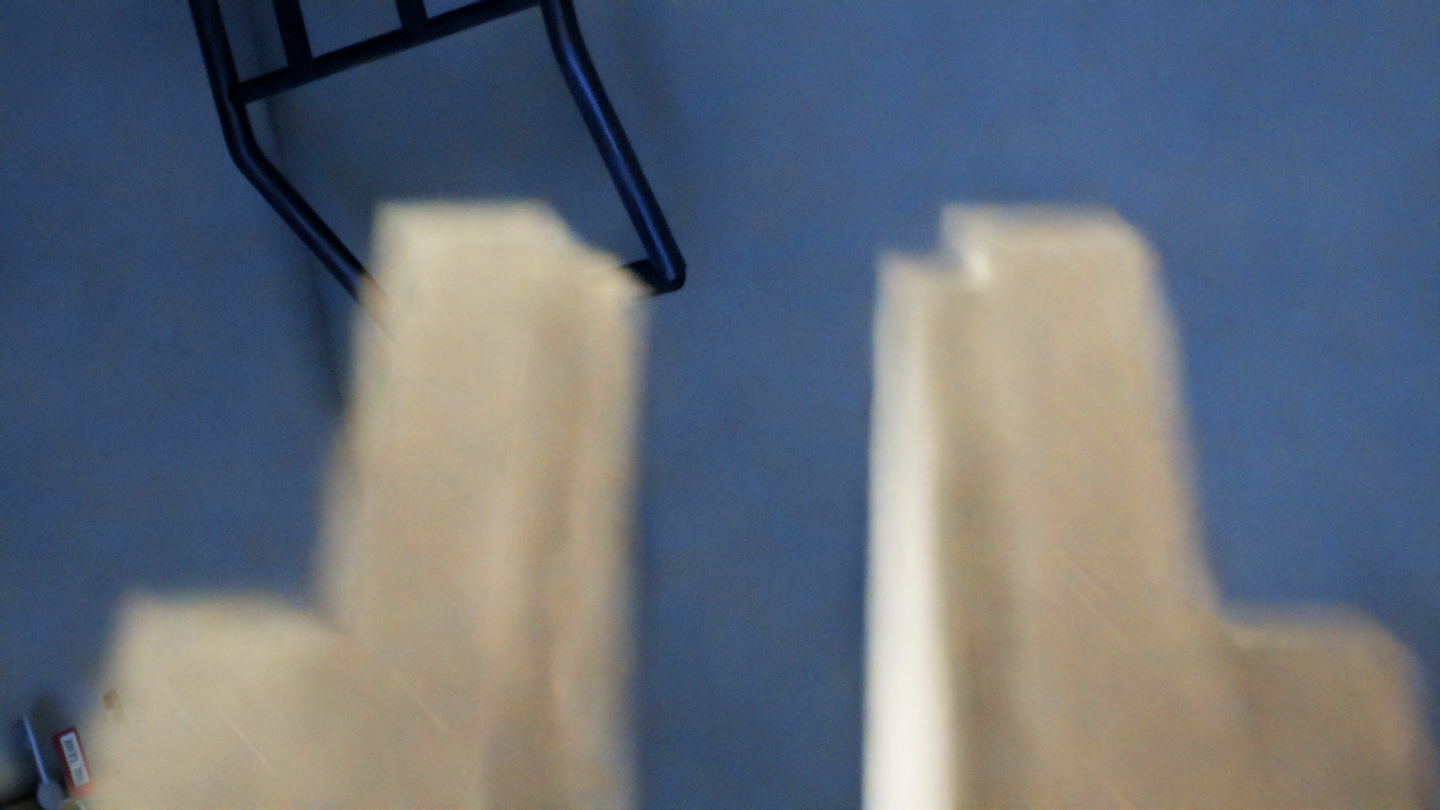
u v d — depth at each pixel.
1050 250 0.115
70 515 2.882
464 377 0.108
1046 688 0.094
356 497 0.102
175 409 2.970
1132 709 0.094
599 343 0.113
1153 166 2.542
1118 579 0.099
